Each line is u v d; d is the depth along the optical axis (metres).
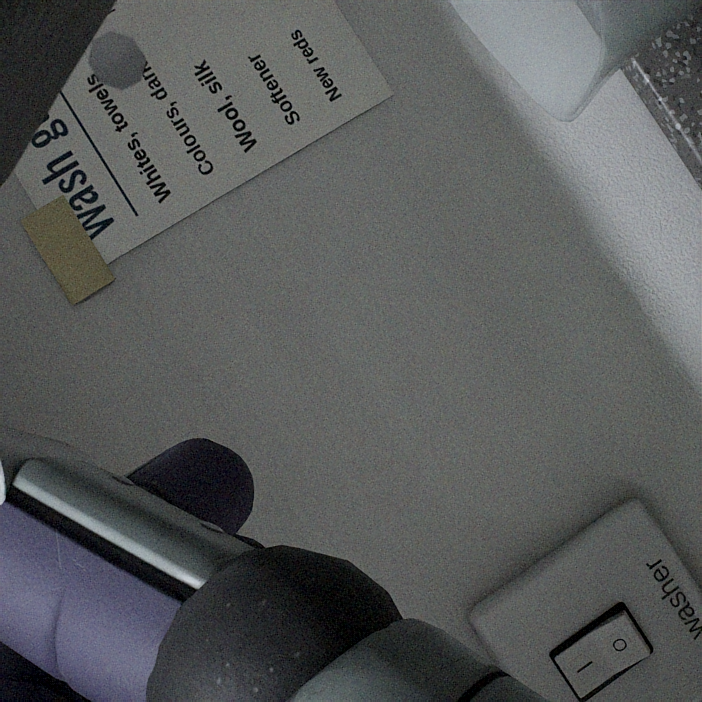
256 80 0.505
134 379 0.490
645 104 0.518
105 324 0.491
